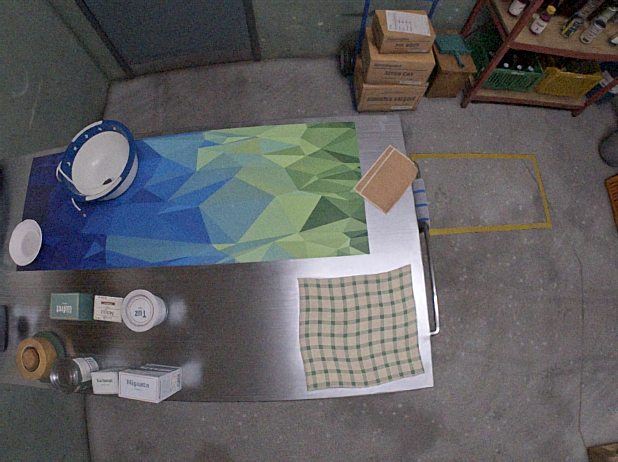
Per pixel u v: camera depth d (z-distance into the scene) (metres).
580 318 1.626
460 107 1.928
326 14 1.661
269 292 0.792
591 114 1.946
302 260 0.809
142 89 1.973
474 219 1.763
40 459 1.130
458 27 1.725
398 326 0.771
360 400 1.558
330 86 1.956
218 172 0.860
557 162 1.850
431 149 1.858
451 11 1.605
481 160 1.845
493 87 1.778
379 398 1.559
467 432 1.505
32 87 1.248
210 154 0.873
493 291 1.672
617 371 1.545
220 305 0.785
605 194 1.802
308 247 0.815
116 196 0.820
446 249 1.726
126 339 0.765
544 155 1.859
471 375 1.575
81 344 0.760
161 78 1.989
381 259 0.809
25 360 0.671
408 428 1.520
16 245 0.795
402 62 1.487
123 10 1.436
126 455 1.477
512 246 1.727
